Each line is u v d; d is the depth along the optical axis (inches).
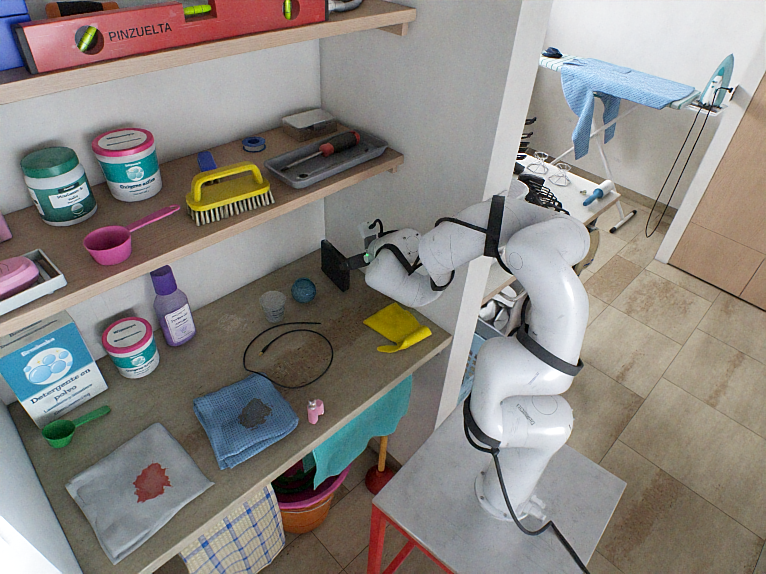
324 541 65.38
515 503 37.17
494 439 31.10
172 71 36.99
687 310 104.85
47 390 37.94
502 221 31.50
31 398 37.17
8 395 40.22
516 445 31.69
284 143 43.87
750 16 103.02
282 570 62.30
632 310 104.06
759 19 102.10
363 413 45.75
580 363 31.09
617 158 138.59
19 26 20.48
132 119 36.65
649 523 68.88
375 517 40.27
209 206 32.97
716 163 100.33
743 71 108.33
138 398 41.83
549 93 144.97
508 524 37.73
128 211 34.42
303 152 41.35
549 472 41.26
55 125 33.11
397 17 34.76
